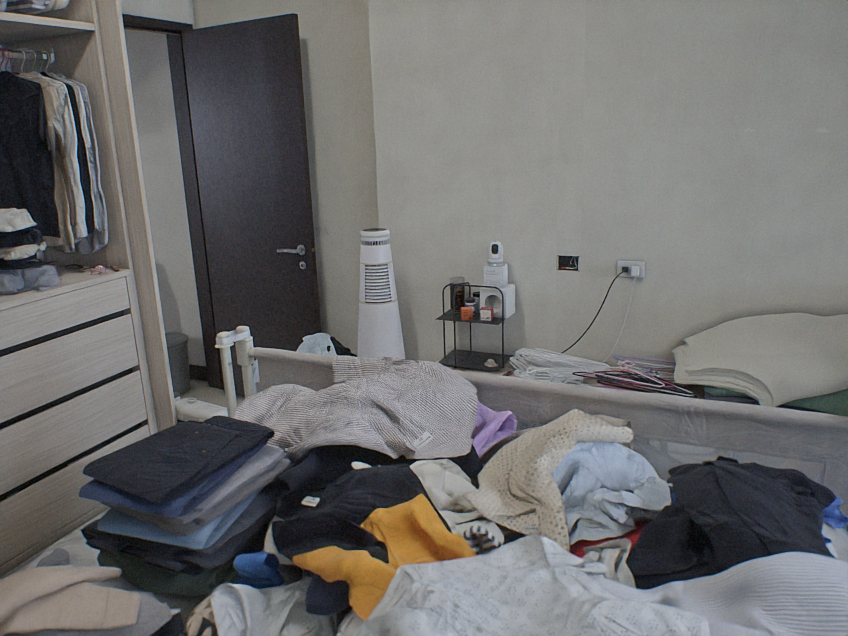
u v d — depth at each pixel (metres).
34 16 2.384
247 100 3.620
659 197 2.961
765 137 2.735
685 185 2.906
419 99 3.286
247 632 1.203
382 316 3.270
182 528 1.307
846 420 1.561
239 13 3.707
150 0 3.538
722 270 2.934
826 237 2.739
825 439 1.597
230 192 3.856
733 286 2.932
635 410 1.768
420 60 3.234
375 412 1.707
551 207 3.165
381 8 3.244
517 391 1.886
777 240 2.816
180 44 3.821
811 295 2.817
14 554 2.477
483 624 1.001
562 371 3.033
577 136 3.034
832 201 2.697
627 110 2.921
